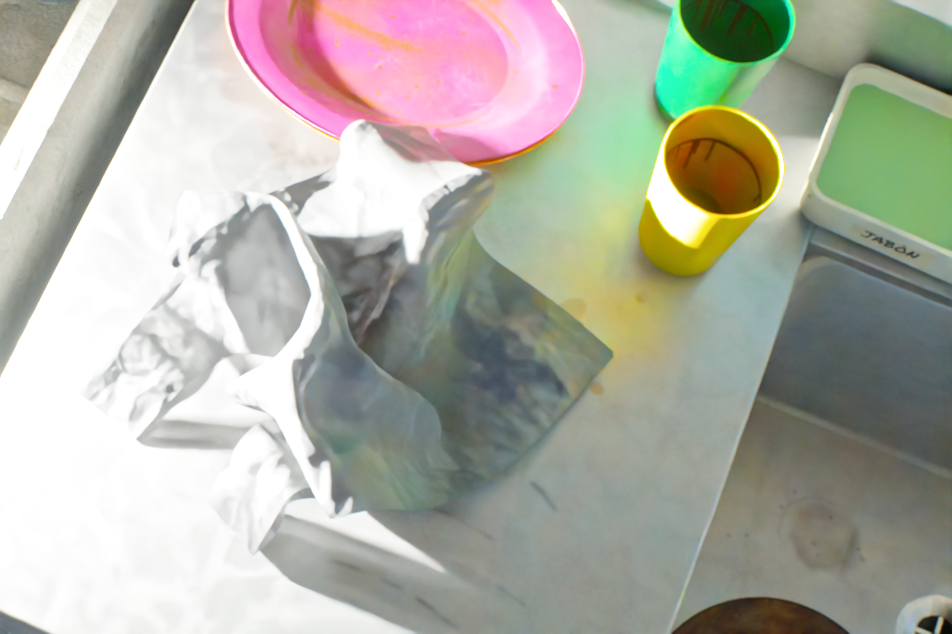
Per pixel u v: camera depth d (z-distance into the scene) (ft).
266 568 3.904
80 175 4.575
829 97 4.273
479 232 4.166
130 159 4.248
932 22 3.949
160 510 3.953
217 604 3.878
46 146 4.278
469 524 3.928
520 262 4.138
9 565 3.917
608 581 3.877
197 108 4.291
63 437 4.015
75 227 4.739
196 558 3.914
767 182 3.878
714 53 4.258
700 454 3.971
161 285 4.136
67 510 3.957
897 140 4.118
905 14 3.967
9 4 4.837
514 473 3.965
